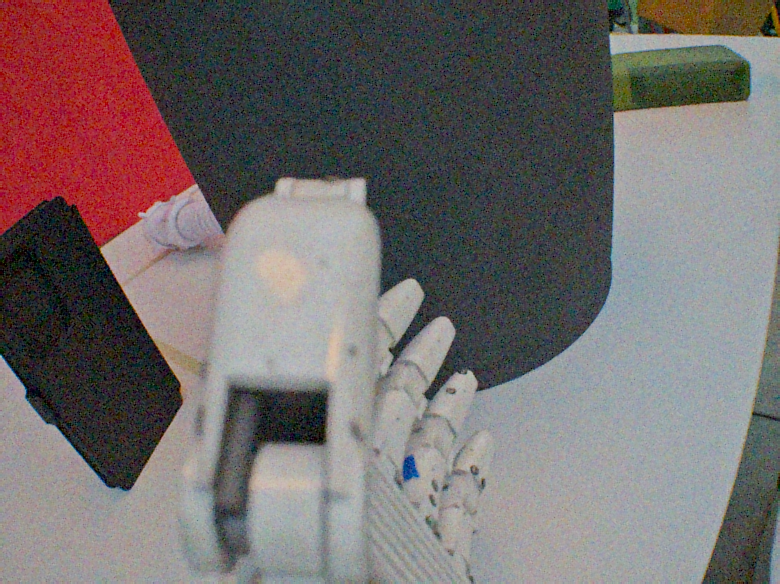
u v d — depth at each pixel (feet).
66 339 0.936
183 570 0.856
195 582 0.831
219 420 0.167
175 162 2.550
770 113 1.682
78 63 2.060
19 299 0.879
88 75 2.113
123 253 2.170
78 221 0.983
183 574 0.849
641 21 4.190
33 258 0.916
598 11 0.772
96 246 1.027
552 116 0.764
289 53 0.650
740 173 1.405
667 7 3.535
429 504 0.479
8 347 0.813
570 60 0.742
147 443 1.112
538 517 0.783
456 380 0.645
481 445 0.623
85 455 0.994
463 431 0.965
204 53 0.682
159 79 0.780
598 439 0.865
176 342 1.473
